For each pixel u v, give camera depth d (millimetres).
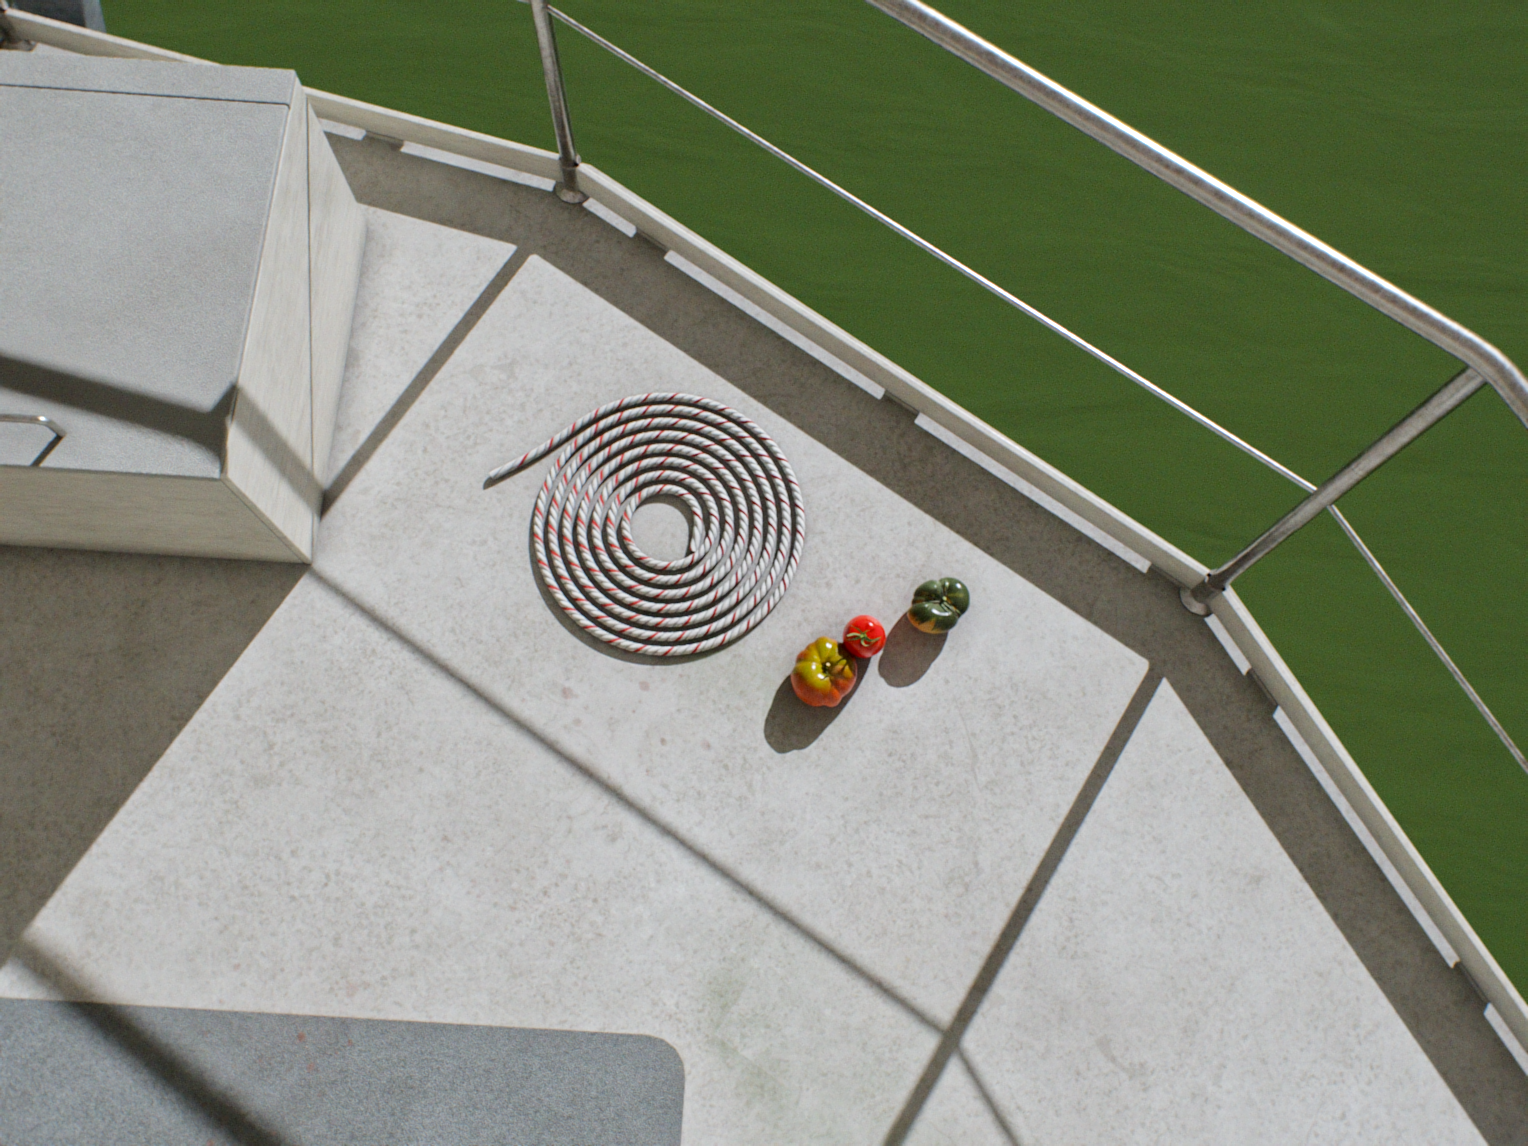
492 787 1755
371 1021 1665
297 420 1735
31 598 1808
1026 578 1863
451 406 1910
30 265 1554
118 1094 1631
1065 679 1822
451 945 1695
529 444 1897
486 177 2021
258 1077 1642
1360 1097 1678
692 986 1690
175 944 1684
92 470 1484
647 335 1953
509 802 1750
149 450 1492
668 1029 1674
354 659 1798
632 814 1750
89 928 1687
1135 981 1710
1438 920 1714
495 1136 1631
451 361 1930
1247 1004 1706
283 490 1700
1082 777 1784
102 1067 1639
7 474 1546
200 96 1630
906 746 1788
